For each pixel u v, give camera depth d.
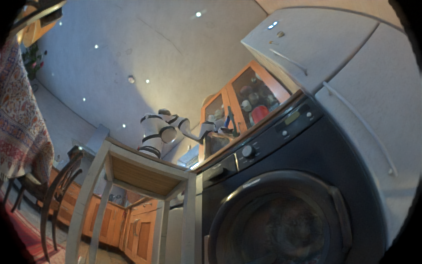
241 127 1.086
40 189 0.274
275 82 1.006
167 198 0.671
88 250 0.678
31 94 0.229
